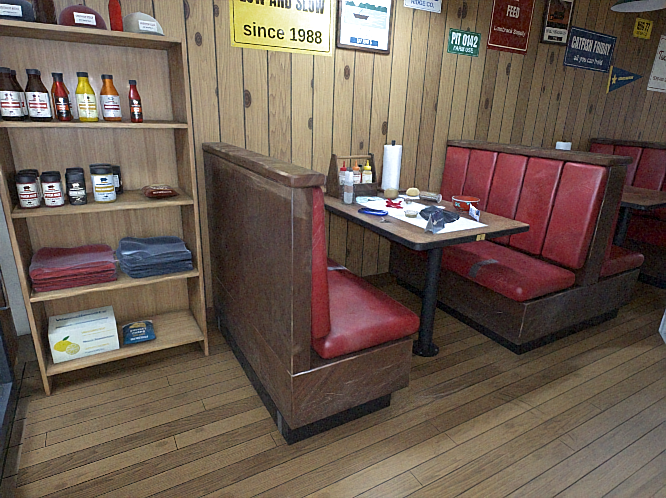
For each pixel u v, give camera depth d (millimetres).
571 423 1816
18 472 1487
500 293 2214
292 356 1482
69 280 1825
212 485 1463
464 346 2380
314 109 2484
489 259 2436
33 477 1469
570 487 1504
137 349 2032
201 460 1563
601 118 3956
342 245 2883
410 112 2837
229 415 1793
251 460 1571
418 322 1780
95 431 1682
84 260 1930
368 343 1658
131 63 1952
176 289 2379
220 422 1752
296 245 1355
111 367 2085
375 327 1674
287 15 2246
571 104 3671
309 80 2416
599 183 2174
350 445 1656
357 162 2744
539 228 2467
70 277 1815
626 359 2308
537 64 3312
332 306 1804
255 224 1633
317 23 2340
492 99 3181
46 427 1693
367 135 2721
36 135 1854
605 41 3646
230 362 2159
